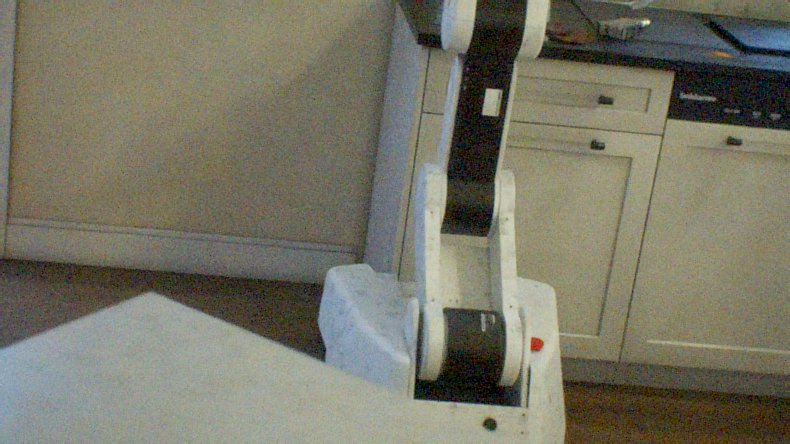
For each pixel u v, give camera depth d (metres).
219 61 4.063
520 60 3.491
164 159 4.145
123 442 1.558
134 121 4.102
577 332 3.751
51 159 4.120
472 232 3.228
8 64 4.003
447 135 3.170
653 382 3.900
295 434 1.619
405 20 3.807
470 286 3.206
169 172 4.159
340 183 4.209
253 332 3.924
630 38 3.645
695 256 3.705
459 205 3.184
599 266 3.694
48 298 3.971
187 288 4.148
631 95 3.548
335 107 4.132
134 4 3.992
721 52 3.629
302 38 4.059
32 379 1.668
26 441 1.536
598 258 3.687
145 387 1.682
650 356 3.782
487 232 3.227
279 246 4.252
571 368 3.868
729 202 3.663
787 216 3.687
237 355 1.789
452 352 2.987
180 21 4.017
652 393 3.866
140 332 1.818
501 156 3.195
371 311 3.207
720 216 3.673
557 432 3.186
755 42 3.780
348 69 4.098
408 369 3.000
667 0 4.094
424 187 3.195
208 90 4.088
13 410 1.595
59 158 4.121
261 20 4.033
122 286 4.107
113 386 1.675
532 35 3.051
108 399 1.644
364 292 3.303
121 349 1.767
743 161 3.629
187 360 1.760
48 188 4.148
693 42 3.686
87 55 4.029
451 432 1.667
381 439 1.632
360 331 3.142
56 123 4.087
